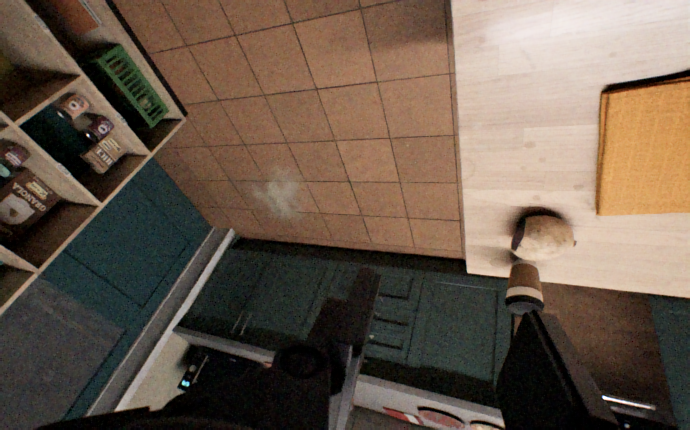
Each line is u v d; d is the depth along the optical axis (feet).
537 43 1.389
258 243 9.780
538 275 2.282
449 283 7.058
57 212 5.543
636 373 5.179
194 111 6.724
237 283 8.759
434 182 6.130
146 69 5.900
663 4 1.184
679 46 1.254
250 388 0.233
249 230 9.595
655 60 1.308
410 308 6.943
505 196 2.020
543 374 0.276
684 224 1.786
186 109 6.754
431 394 5.701
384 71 4.881
